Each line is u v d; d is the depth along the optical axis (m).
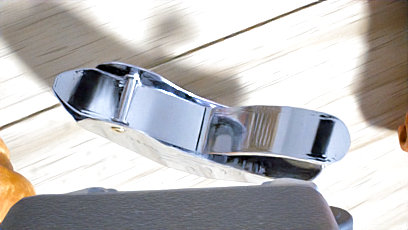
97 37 0.281
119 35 0.283
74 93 0.244
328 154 0.233
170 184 0.273
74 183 0.266
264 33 0.296
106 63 0.245
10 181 0.223
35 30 0.277
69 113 0.246
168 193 0.074
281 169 0.264
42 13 0.279
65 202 0.072
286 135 0.236
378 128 0.297
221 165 0.254
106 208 0.071
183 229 0.065
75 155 0.268
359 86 0.299
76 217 0.069
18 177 0.229
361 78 0.301
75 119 0.248
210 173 0.268
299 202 0.070
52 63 0.275
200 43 0.290
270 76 0.292
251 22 0.297
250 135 0.242
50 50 0.276
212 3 0.295
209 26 0.292
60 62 0.276
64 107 0.245
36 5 0.279
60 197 0.074
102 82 0.247
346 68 0.300
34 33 0.276
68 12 0.281
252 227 0.065
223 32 0.293
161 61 0.286
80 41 0.279
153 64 0.285
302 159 0.233
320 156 0.233
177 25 0.289
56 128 0.269
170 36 0.287
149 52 0.284
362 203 0.287
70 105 0.243
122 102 0.244
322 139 0.235
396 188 0.292
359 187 0.289
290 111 0.239
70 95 0.244
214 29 0.292
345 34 0.304
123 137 0.250
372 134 0.296
